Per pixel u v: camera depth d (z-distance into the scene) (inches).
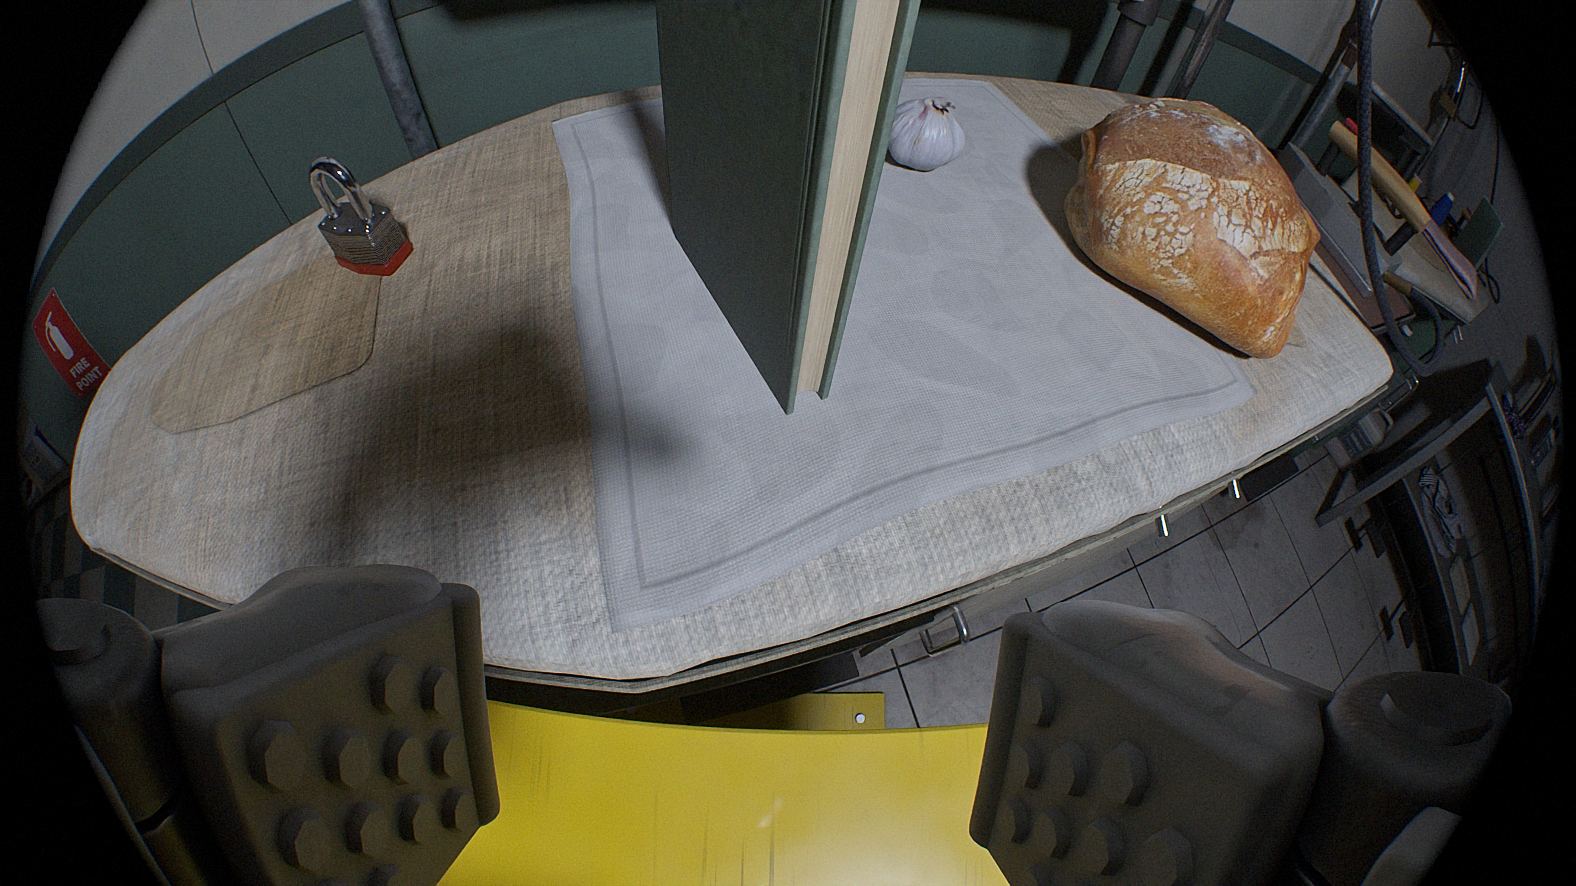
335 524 7.22
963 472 8.54
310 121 13.99
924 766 7.13
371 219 8.92
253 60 10.51
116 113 6.64
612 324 9.46
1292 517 49.88
